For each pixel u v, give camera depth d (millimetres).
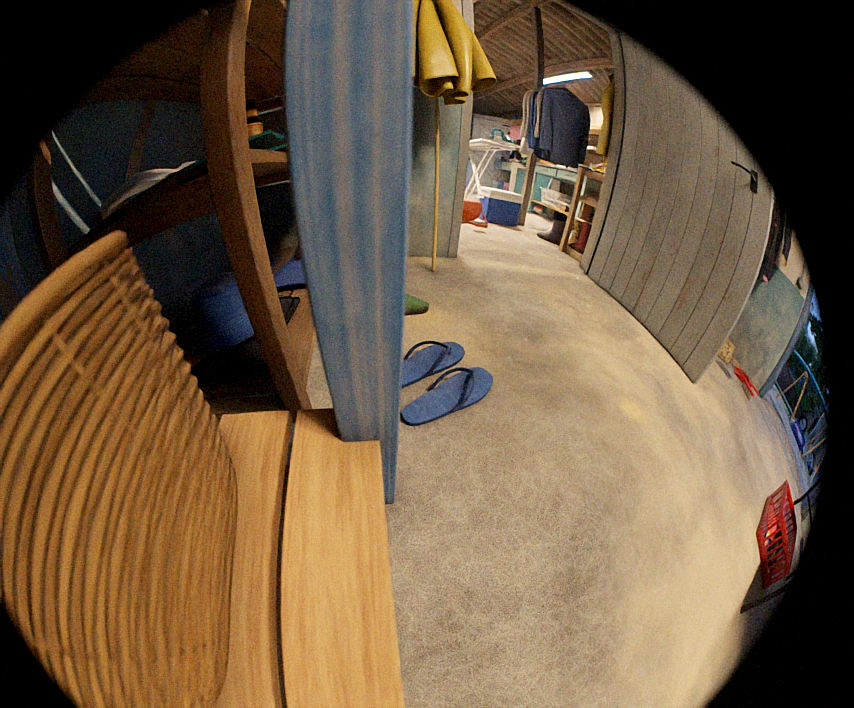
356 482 243
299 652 140
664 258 683
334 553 199
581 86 1025
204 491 155
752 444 425
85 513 52
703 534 299
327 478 245
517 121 2847
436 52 298
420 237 1138
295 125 71
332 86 57
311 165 89
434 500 446
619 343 804
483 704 206
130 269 92
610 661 200
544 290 1041
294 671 128
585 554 356
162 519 103
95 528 55
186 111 278
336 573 188
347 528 214
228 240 219
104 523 61
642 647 191
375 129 78
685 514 353
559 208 2674
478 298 930
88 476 58
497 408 583
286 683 119
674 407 587
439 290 959
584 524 394
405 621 313
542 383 639
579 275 1279
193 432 156
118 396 84
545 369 676
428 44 274
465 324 804
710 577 212
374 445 270
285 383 396
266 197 889
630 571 311
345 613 166
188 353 468
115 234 73
